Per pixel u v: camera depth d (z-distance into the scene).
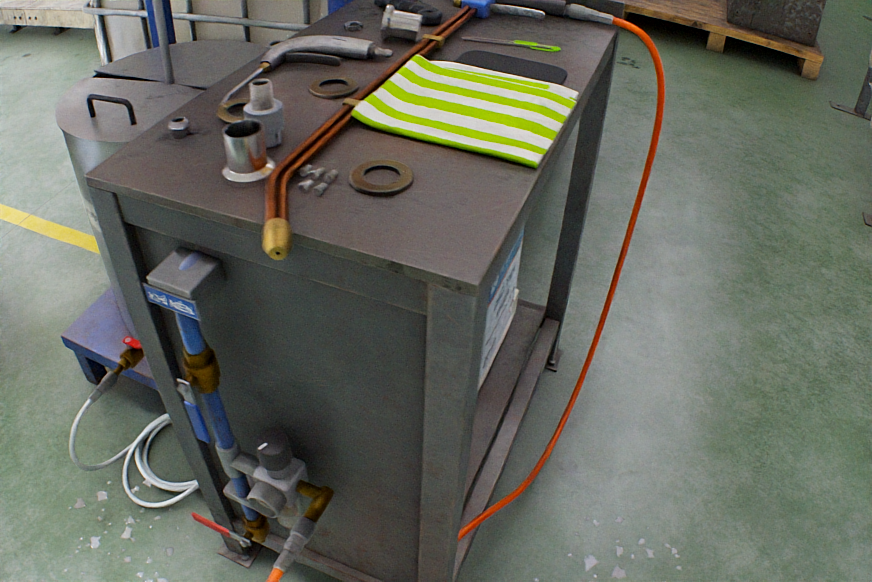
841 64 3.321
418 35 0.882
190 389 0.672
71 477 1.241
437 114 0.696
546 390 1.467
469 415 0.634
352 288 0.564
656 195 2.080
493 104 0.713
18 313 1.594
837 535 1.171
